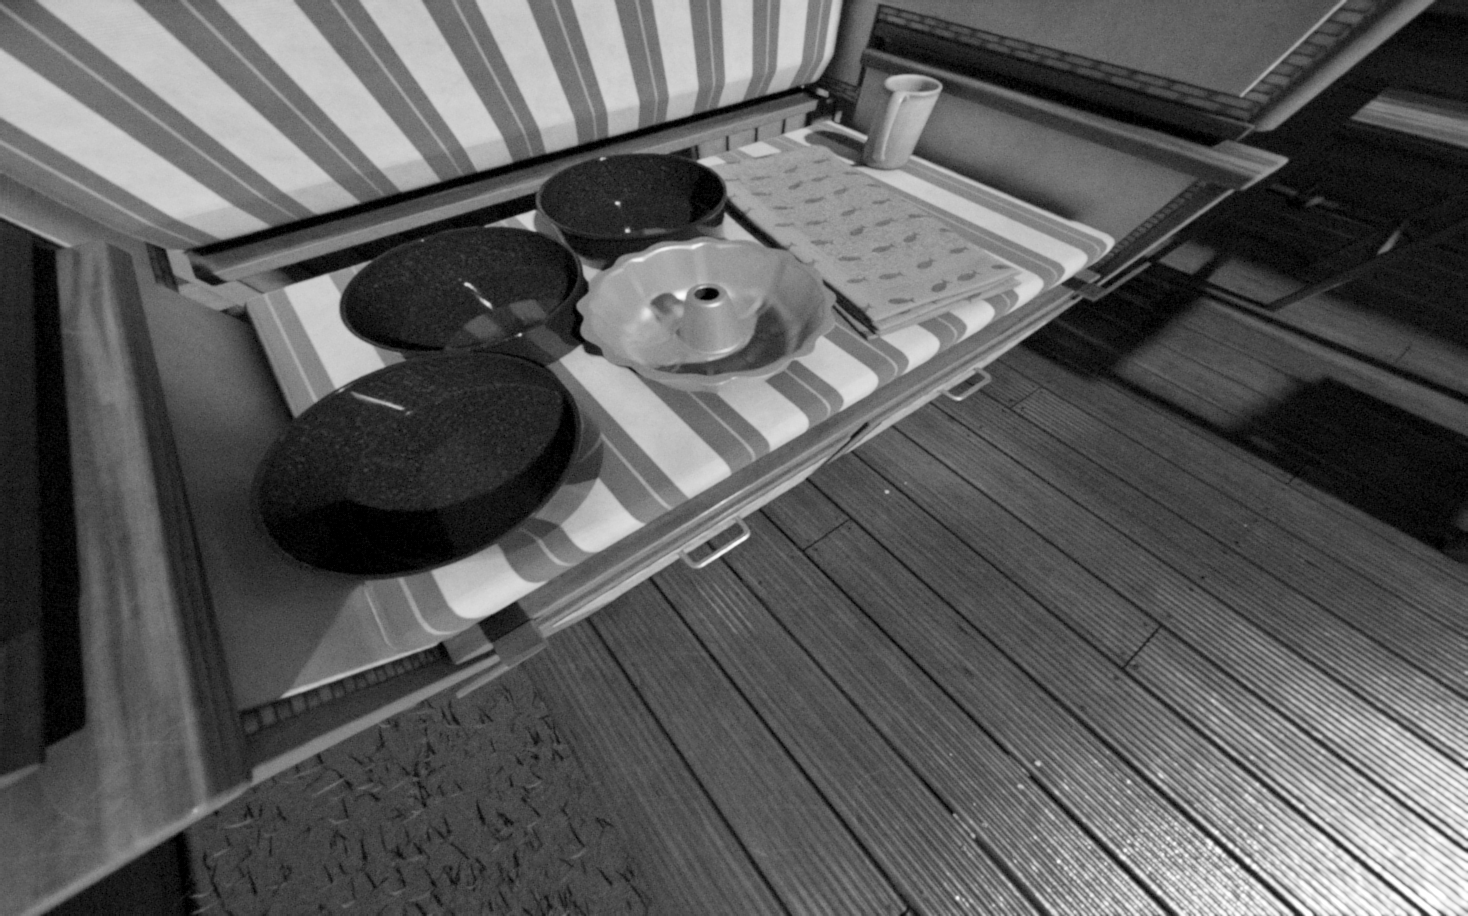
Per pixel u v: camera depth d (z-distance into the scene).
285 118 0.377
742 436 0.363
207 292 0.815
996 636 0.693
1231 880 0.540
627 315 0.414
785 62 0.597
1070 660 0.675
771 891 0.536
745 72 0.577
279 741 0.200
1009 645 0.687
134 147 0.344
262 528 0.254
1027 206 0.563
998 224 0.540
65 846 0.146
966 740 0.618
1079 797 0.583
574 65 0.463
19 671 0.161
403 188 0.486
